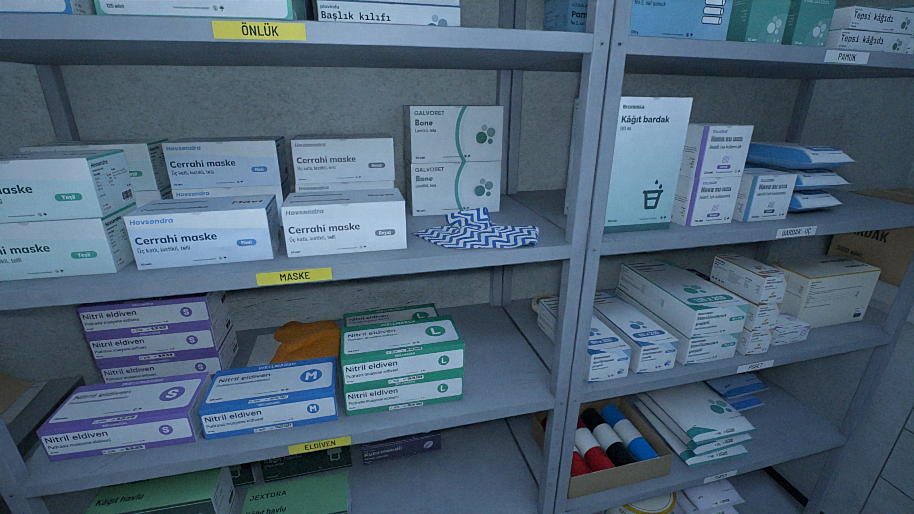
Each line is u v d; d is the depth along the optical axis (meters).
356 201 0.679
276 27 0.522
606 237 0.779
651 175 0.779
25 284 0.571
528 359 0.988
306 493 0.924
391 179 0.854
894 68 0.789
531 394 0.871
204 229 0.625
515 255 0.720
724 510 1.304
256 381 0.800
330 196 0.713
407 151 0.924
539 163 1.168
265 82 0.939
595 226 0.736
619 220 0.797
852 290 1.104
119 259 0.621
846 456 1.326
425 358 0.796
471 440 1.215
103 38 0.483
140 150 0.734
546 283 1.313
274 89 0.948
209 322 0.862
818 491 1.305
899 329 1.082
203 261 0.641
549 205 1.009
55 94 0.815
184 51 0.610
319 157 0.807
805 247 1.544
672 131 0.757
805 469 1.462
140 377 0.871
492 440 1.215
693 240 0.804
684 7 0.679
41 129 0.865
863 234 1.362
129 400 0.744
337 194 0.728
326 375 0.819
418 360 0.793
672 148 0.769
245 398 0.754
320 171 0.816
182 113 0.920
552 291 1.329
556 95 1.113
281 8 0.544
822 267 1.112
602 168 0.700
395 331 0.847
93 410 0.718
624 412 1.274
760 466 1.144
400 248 0.714
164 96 0.900
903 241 1.258
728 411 1.159
